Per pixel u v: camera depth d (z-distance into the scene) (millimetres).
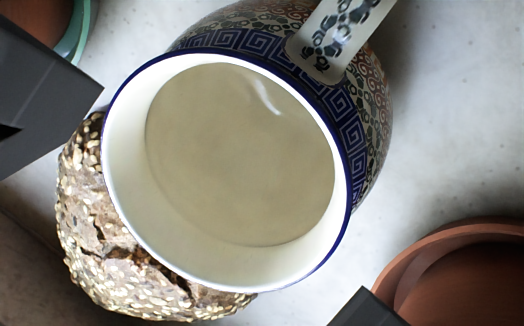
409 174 305
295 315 356
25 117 82
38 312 355
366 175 236
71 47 328
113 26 322
